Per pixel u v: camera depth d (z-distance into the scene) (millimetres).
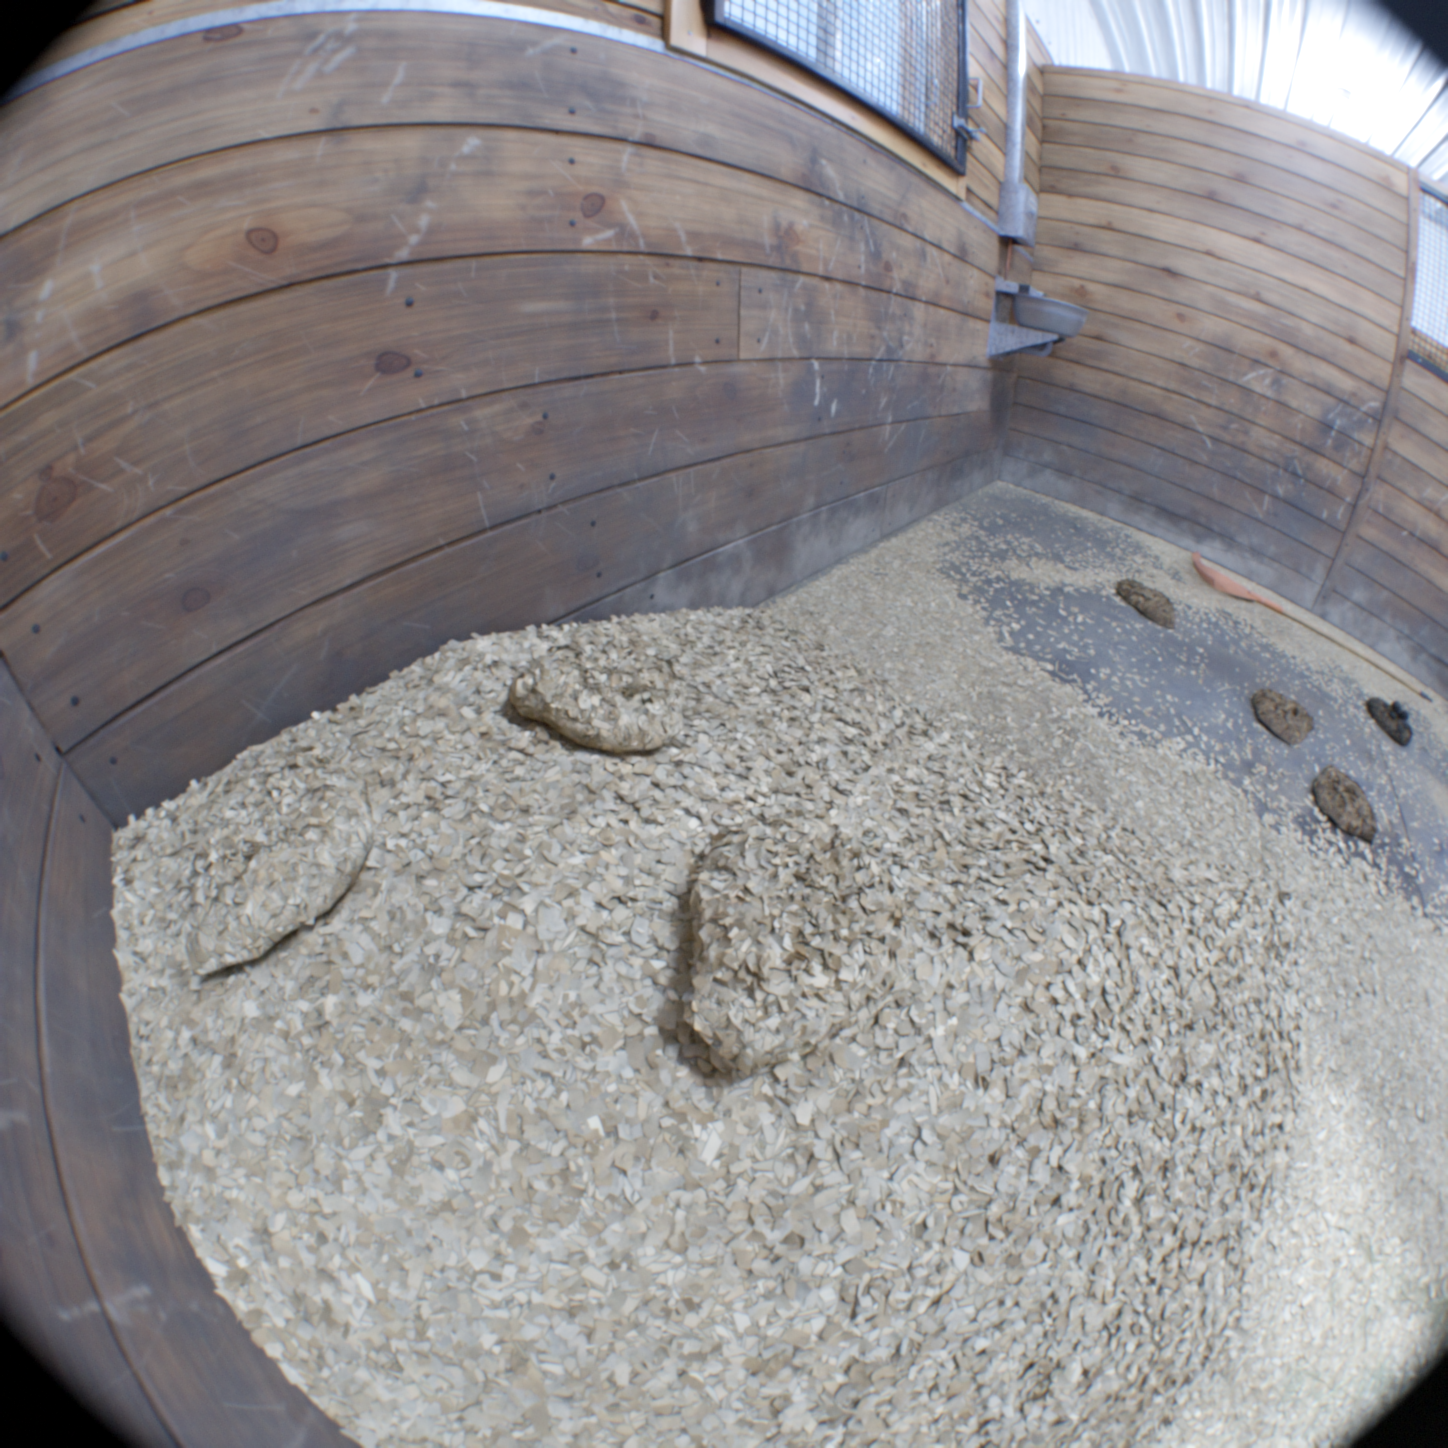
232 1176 188
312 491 500
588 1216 270
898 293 1186
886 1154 331
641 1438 146
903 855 586
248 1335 98
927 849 596
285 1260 161
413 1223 221
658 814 539
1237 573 1918
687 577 1103
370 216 371
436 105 325
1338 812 744
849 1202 306
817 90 637
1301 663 1281
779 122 656
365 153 314
